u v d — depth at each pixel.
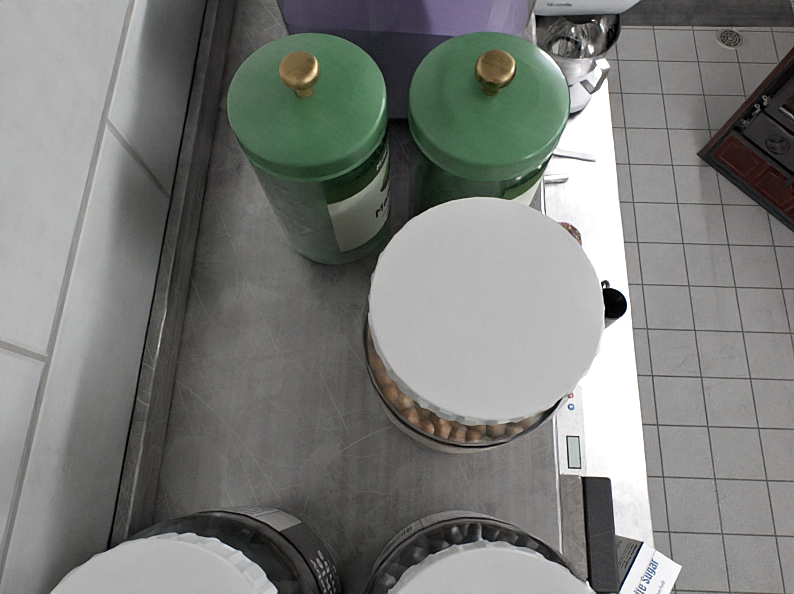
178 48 0.427
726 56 2.715
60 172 0.288
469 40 0.321
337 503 0.383
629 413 1.293
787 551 2.026
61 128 0.288
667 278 2.362
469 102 0.304
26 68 0.260
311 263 0.439
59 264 0.290
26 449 0.268
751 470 2.116
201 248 0.444
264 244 0.444
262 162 0.307
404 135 0.474
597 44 1.468
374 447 0.394
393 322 0.234
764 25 2.766
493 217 0.248
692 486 2.101
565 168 1.497
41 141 0.272
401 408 0.289
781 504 2.076
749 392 2.207
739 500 2.083
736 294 2.335
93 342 0.323
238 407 0.404
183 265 0.420
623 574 1.013
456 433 0.285
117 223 0.346
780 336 2.276
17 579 0.264
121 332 0.355
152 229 0.393
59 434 0.294
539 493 0.383
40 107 0.271
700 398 2.203
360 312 0.425
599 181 1.483
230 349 0.418
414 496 0.384
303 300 0.429
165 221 0.414
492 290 0.237
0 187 0.246
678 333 2.286
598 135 1.528
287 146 0.300
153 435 0.378
